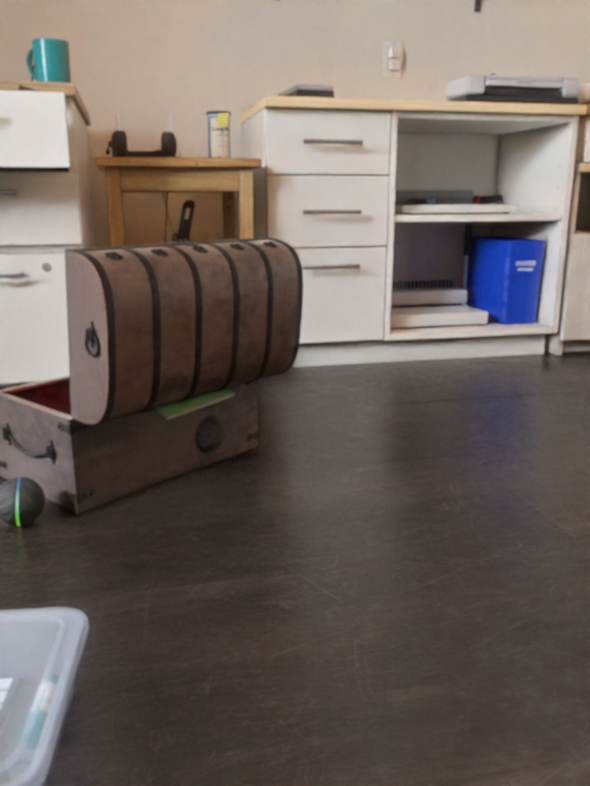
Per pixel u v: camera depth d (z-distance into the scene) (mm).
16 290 1632
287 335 1298
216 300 1138
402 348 2222
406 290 2377
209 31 2235
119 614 873
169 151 1838
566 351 2356
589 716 699
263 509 1167
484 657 790
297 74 2327
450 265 2591
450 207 2142
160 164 1792
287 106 1880
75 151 1601
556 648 805
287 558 1008
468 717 698
